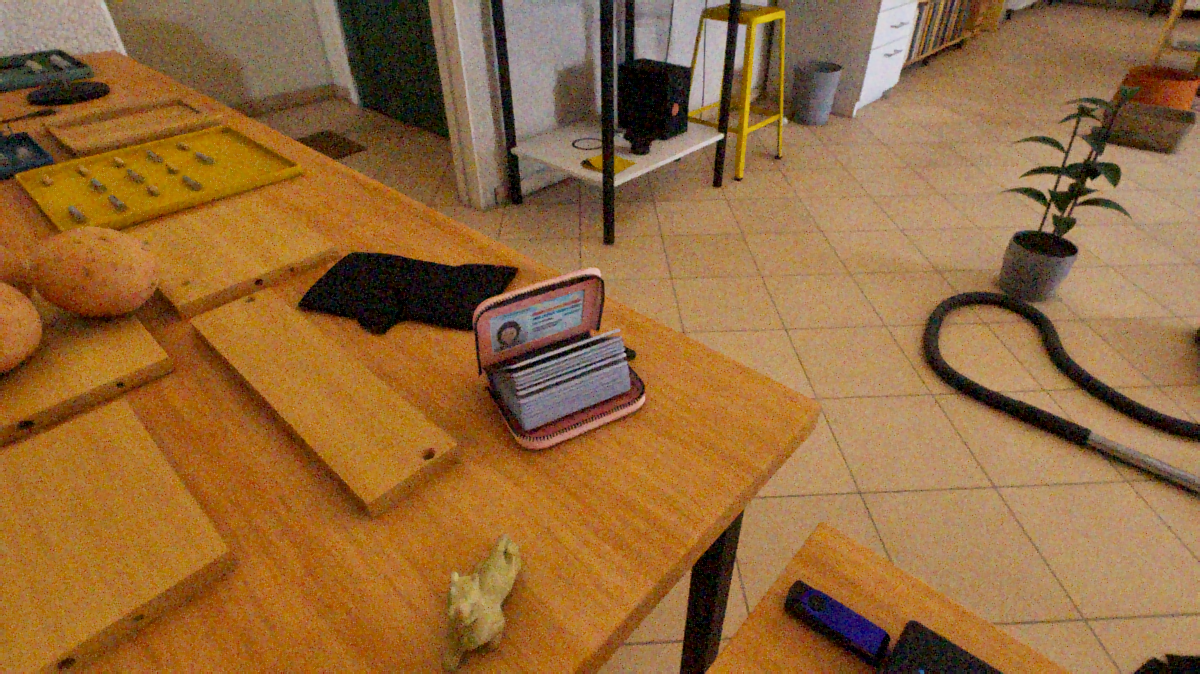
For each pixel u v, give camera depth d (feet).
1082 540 4.244
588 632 1.124
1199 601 3.889
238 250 2.156
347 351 1.782
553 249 7.508
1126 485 4.624
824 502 4.498
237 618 1.145
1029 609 3.846
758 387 1.658
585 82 8.826
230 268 2.058
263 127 3.340
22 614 1.100
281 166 2.873
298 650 1.098
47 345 1.723
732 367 1.725
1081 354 5.879
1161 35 13.552
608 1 6.038
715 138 8.400
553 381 1.488
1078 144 10.408
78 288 1.687
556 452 1.472
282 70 11.697
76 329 1.784
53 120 3.208
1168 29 13.439
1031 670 1.071
